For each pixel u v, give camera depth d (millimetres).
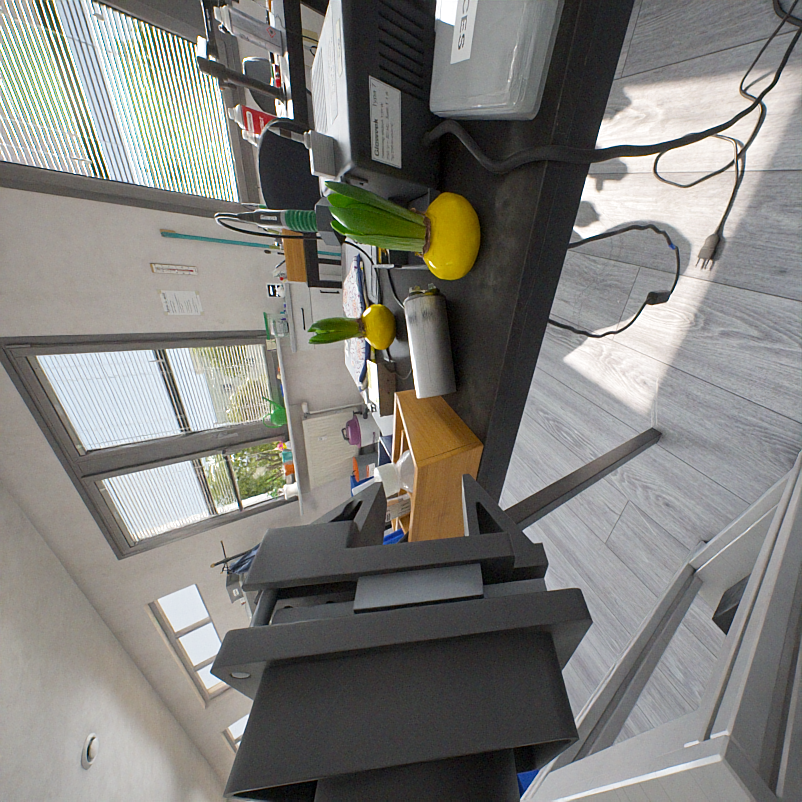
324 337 414
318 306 2163
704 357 694
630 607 938
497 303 259
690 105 657
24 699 1807
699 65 636
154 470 2331
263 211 302
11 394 1735
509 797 66
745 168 597
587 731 398
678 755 180
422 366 306
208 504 2676
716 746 159
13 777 1680
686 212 687
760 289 601
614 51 196
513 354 266
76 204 1588
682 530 781
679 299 721
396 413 367
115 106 1500
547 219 221
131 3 1403
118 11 1396
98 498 2173
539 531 1250
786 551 285
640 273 788
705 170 649
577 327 970
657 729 228
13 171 1374
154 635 2919
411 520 293
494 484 357
